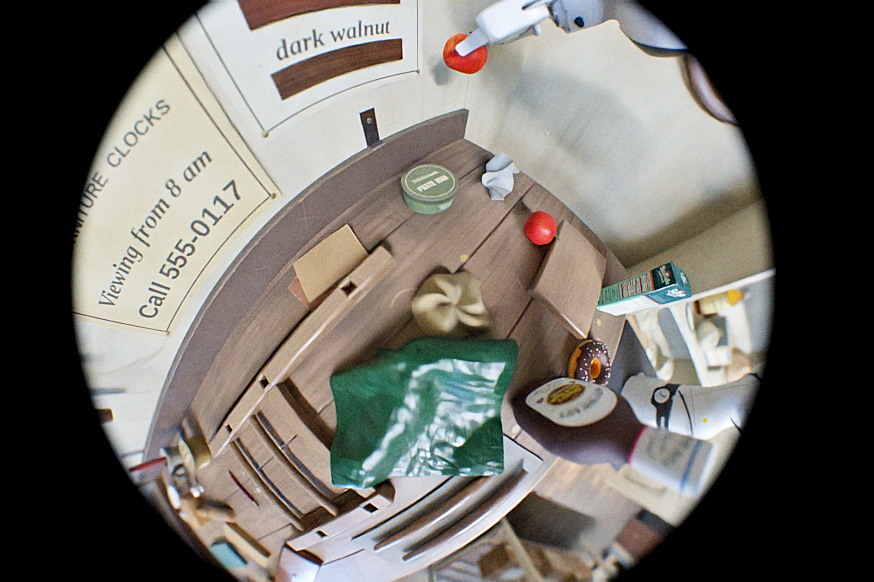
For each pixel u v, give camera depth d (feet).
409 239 0.993
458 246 0.985
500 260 0.965
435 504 0.521
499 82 1.044
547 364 0.786
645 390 0.624
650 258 1.266
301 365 0.764
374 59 0.431
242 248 0.654
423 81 0.702
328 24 0.206
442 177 0.980
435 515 0.455
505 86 1.137
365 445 0.568
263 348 0.774
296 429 0.581
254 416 0.594
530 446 0.639
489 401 0.684
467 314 0.763
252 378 0.710
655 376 0.806
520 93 1.268
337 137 0.688
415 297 0.853
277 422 0.643
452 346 0.672
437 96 0.864
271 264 0.822
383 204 1.072
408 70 0.580
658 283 0.436
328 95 0.471
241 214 0.545
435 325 0.779
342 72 0.410
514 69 0.964
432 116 1.001
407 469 0.607
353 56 0.371
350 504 0.477
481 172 1.200
